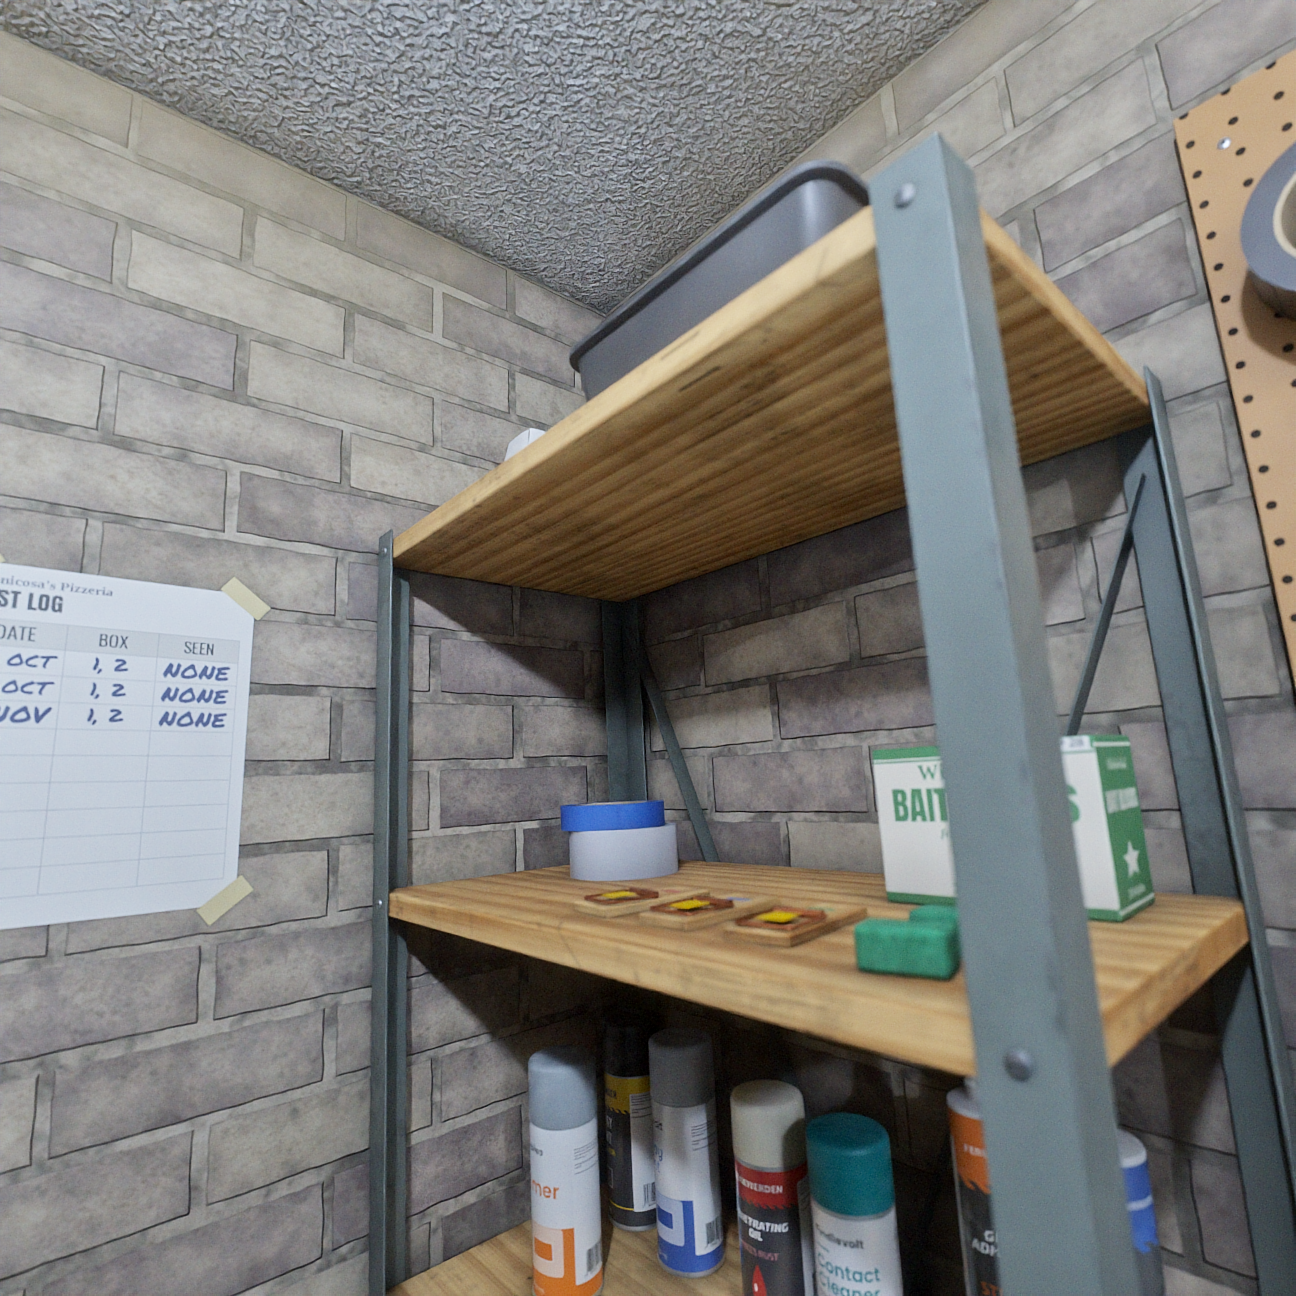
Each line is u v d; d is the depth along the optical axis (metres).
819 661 0.757
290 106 0.742
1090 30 0.599
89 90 0.689
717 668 0.867
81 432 0.640
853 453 0.561
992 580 0.280
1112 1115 0.261
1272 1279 0.444
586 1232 0.645
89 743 0.606
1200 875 0.490
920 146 0.319
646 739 0.954
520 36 0.684
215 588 0.690
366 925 0.729
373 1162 0.671
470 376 0.923
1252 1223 0.454
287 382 0.768
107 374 0.661
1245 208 0.448
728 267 0.440
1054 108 0.617
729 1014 0.810
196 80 0.709
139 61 0.686
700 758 0.876
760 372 0.441
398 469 0.836
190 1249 0.593
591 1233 0.648
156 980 0.610
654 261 0.996
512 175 0.842
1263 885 0.474
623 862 0.714
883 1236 0.530
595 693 0.969
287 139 0.780
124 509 0.652
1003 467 0.296
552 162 0.827
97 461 0.645
